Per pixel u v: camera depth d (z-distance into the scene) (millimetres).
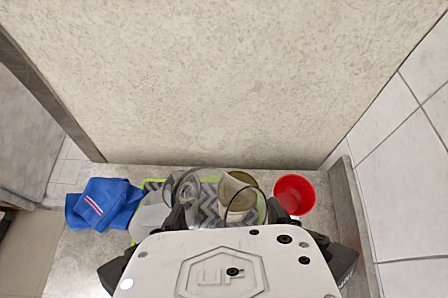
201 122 450
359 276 353
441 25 231
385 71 316
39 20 240
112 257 393
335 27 260
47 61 297
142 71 332
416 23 241
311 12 245
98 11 238
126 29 265
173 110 417
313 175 519
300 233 113
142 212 427
